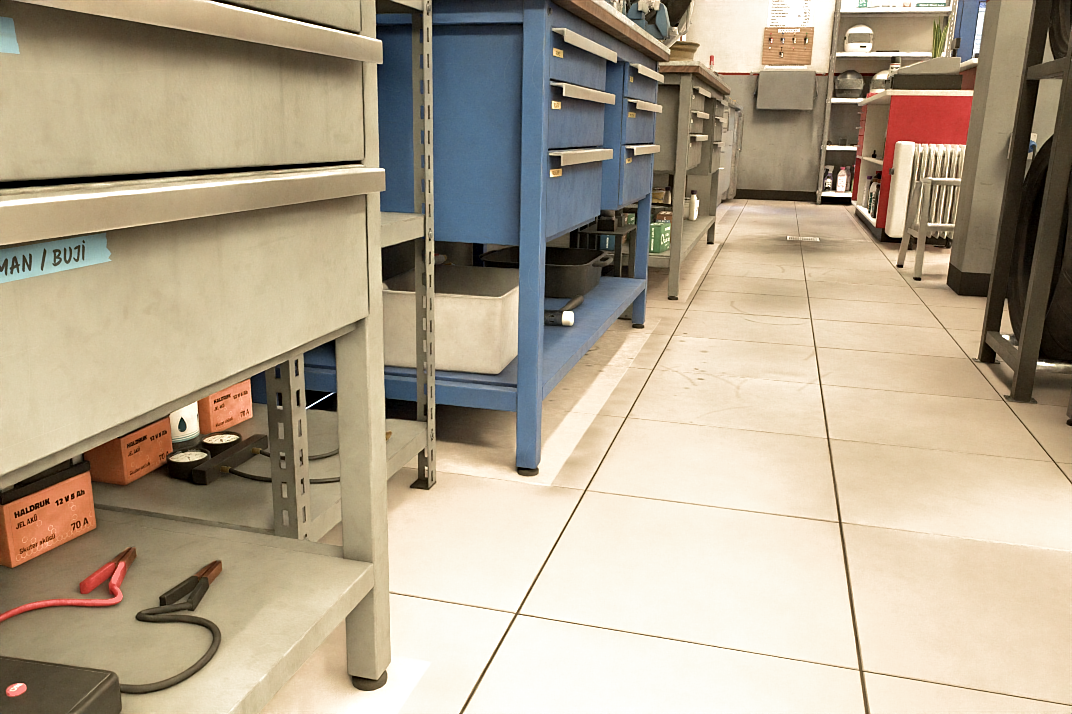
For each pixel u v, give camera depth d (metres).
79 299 0.536
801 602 1.262
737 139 8.260
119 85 0.552
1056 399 2.276
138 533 1.052
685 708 1.023
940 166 5.040
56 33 0.502
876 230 5.849
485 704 1.023
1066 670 1.113
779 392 2.283
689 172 4.639
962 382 2.414
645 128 2.643
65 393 0.532
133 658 0.807
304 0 0.751
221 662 0.804
